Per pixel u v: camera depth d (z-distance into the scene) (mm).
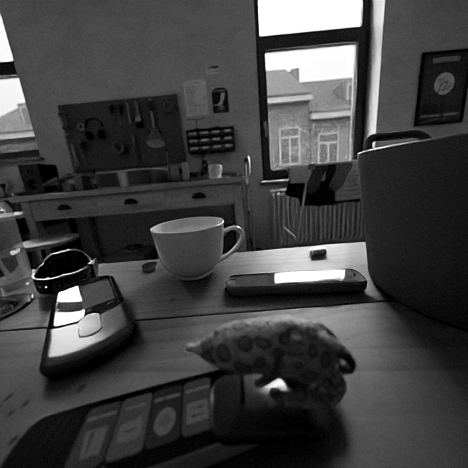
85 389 126
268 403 94
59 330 164
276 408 92
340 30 1946
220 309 192
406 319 159
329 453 88
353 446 90
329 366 80
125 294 234
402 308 172
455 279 137
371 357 131
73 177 1587
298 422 86
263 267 271
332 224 2185
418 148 134
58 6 1742
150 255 1805
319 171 1481
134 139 1930
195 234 220
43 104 1912
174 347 152
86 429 90
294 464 86
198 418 93
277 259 292
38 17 1759
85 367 137
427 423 95
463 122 1962
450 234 132
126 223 2173
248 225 2073
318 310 179
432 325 151
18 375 140
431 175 132
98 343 146
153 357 145
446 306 146
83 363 136
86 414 96
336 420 100
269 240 2222
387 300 185
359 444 90
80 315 179
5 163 1992
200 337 160
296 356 79
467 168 117
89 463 79
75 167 2018
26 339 175
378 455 86
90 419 94
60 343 149
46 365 133
